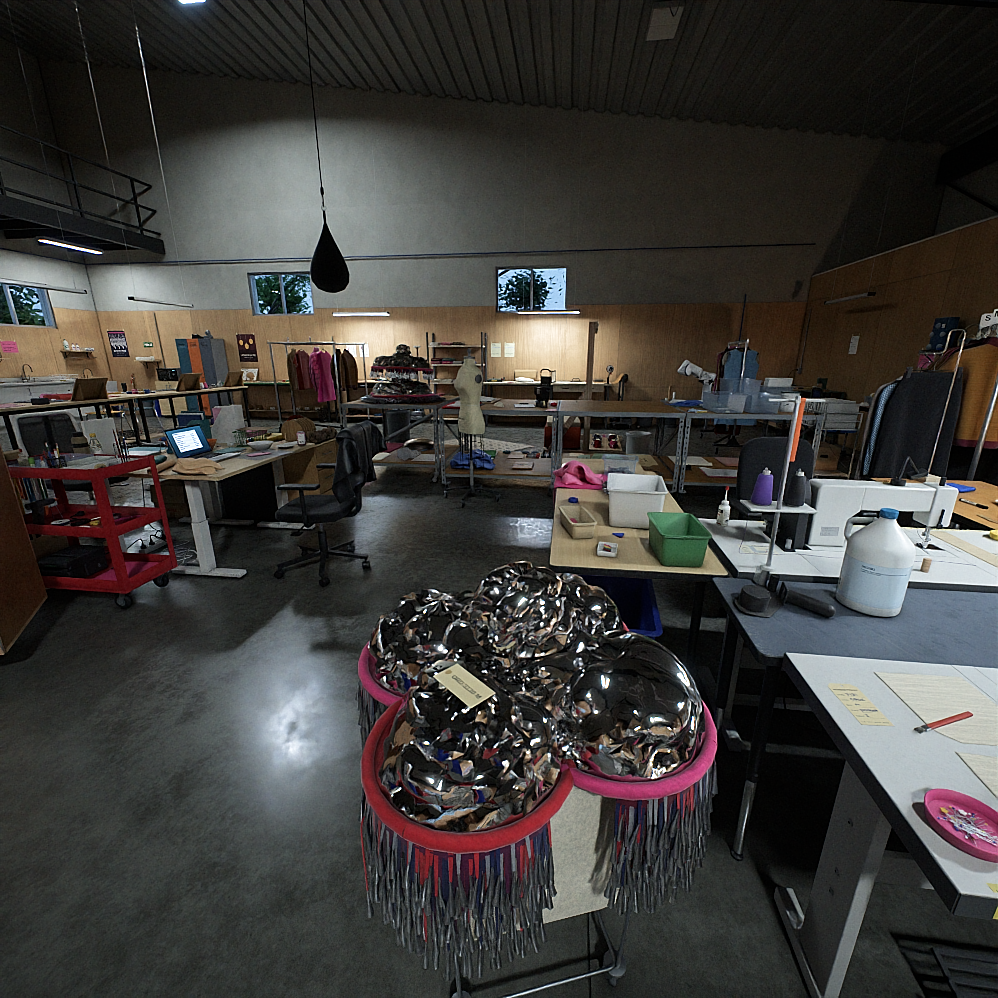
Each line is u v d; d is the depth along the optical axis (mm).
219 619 2681
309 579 3161
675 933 1225
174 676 2205
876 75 6761
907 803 743
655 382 10007
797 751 1788
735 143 8653
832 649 1167
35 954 1181
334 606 2821
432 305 10178
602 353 9984
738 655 1793
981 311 5294
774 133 8534
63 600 2889
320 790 1627
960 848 670
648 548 1777
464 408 4551
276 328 10766
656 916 1262
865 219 8718
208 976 1140
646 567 1618
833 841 1045
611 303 9695
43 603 2853
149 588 3038
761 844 1448
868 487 1671
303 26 7472
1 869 1377
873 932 1227
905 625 1270
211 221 10294
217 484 4275
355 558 3488
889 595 1285
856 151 8450
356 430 2940
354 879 1351
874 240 8791
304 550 3496
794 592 1353
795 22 6015
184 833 1481
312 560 3454
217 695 2082
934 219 8580
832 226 8816
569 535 1905
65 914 1266
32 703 2033
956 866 652
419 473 6004
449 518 4346
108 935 1220
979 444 3068
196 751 1787
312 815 1539
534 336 10069
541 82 8178
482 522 4242
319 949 1192
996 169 7404
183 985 1123
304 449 3801
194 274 10676
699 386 9913
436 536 3913
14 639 2249
